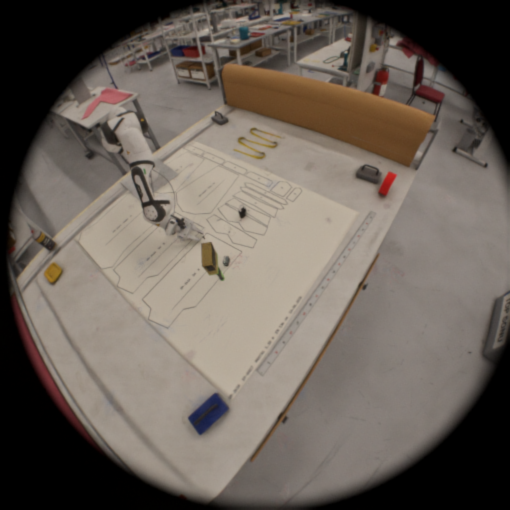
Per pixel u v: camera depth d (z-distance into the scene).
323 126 1.546
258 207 1.290
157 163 1.567
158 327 0.984
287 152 1.518
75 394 0.845
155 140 3.025
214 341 0.938
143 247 1.212
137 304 1.047
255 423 0.776
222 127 1.744
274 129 1.671
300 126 1.663
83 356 0.932
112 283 1.114
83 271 1.166
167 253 1.180
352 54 2.116
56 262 1.215
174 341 0.949
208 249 0.870
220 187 1.396
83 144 3.170
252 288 1.044
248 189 1.368
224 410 0.775
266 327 0.951
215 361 0.898
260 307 0.997
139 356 0.924
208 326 0.972
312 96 1.414
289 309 0.982
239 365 0.884
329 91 1.344
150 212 0.986
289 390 0.825
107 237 1.272
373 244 1.111
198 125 1.795
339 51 2.693
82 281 1.134
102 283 1.119
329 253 1.105
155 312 1.021
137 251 1.202
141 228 1.282
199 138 1.693
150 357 0.920
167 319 1.000
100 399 0.837
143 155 0.931
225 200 1.337
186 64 3.968
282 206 1.279
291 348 0.902
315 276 1.050
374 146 1.426
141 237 1.249
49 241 1.222
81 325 1.009
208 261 0.843
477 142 2.683
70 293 1.103
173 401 0.829
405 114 1.171
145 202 0.972
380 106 1.225
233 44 3.205
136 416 0.803
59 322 1.022
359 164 1.410
